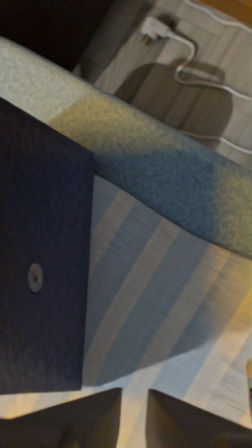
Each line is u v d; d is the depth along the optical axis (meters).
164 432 0.133
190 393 0.423
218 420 0.129
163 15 1.477
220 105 1.395
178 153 0.450
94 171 0.473
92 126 0.479
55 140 0.423
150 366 0.436
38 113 0.499
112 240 0.458
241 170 0.434
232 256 0.423
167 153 0.453
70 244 0.436
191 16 1.450
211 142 1.392
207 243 0.431
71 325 0.434
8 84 0.513
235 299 0.419
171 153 0.452
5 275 0.372
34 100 0.502
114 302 0.452
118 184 0.464
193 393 0.422
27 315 0.390
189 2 1.449
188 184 0.444
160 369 0.433
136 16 1.504
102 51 1.526
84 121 0.482
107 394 0.148
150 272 0.444
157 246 0.444
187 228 0.440
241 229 0.426
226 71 1.401
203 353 0.423
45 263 0.409
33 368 0.394
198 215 0.438
